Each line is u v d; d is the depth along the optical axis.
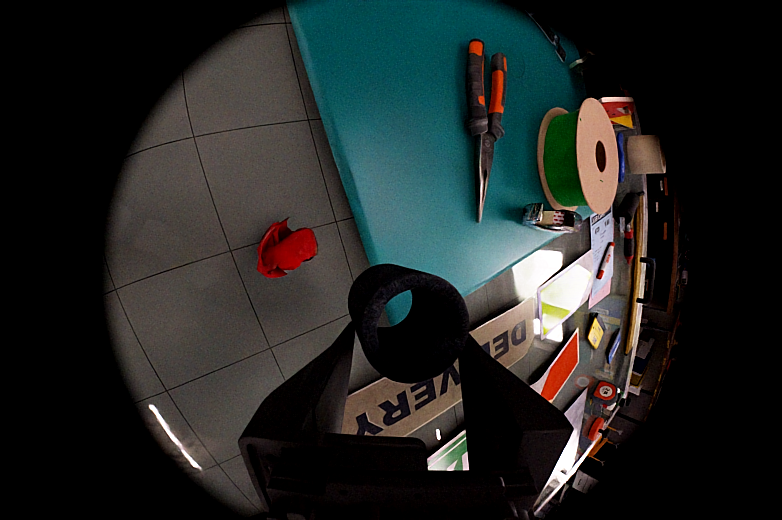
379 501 0.065
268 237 0.198
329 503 0.066
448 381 0.356
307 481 0.068
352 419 0.289
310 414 0.087
